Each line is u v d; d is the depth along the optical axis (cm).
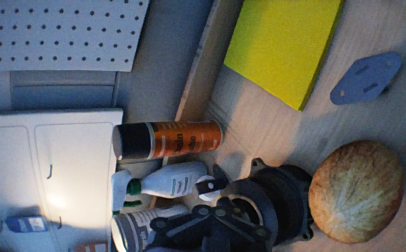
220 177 49.8
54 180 43.1
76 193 48.6
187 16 41.0
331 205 17.5
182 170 49.9
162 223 15.4
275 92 36.3
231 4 40.7
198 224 15.6
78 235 57.2
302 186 28.7
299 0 31.0
